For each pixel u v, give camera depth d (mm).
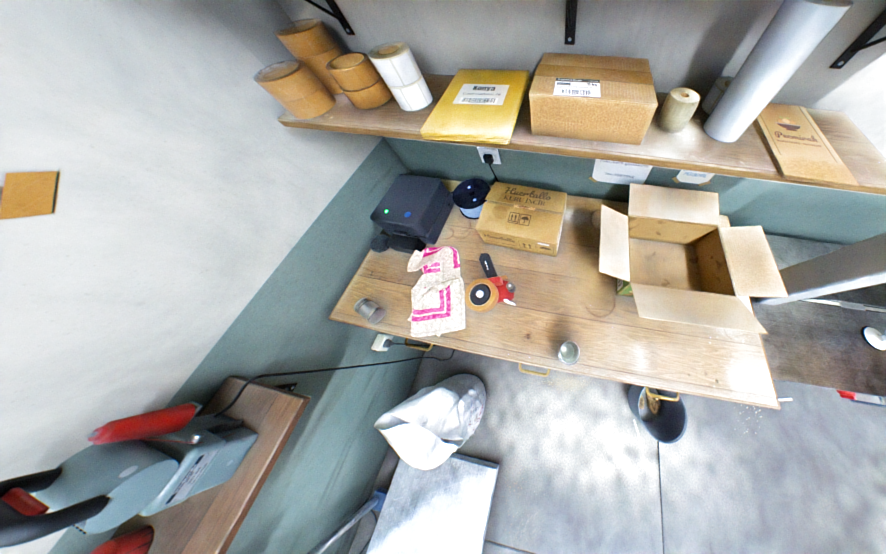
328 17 561
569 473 1128
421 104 548
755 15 432
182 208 448
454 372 1368
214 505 424
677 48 504
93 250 360
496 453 1170
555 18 495
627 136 461
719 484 1098
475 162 971
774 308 829
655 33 488
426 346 1439
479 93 540
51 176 320
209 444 409
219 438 428
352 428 936
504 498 1080
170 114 419
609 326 753
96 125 350
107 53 350
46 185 318
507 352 713
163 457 361
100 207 362
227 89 487
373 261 878
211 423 458
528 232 790
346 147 778
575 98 407
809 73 496
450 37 562
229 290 531
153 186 411
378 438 1096
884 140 591
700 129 507
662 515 1045
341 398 871
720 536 1005
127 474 328
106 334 380
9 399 309
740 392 650
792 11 308
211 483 414
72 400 355
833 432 1194
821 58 469
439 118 489
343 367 792
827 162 436
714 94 506
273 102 569
